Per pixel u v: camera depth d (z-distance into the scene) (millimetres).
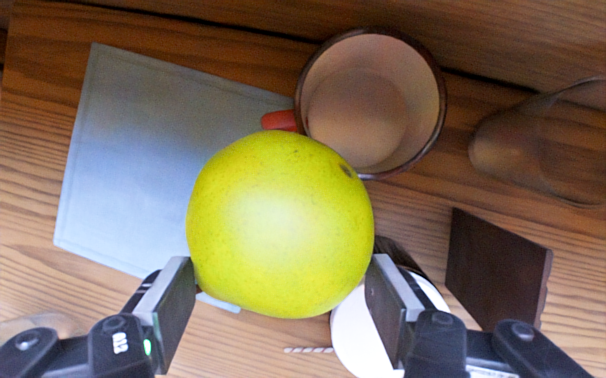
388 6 180
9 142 299
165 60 273
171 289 96
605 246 254
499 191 258
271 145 98
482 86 249
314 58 182
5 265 318
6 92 293
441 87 176
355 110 260
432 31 198
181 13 269
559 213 255
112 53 276
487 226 204
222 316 298
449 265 263
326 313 287
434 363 61
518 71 226
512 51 196
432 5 166
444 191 263
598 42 155
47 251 310
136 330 75
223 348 302
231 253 88
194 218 97
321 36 255
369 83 256
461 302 235
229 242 88
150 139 282
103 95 282
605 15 131
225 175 93
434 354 69
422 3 167
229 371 304
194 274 123
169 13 275
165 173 284
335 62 226
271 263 86
